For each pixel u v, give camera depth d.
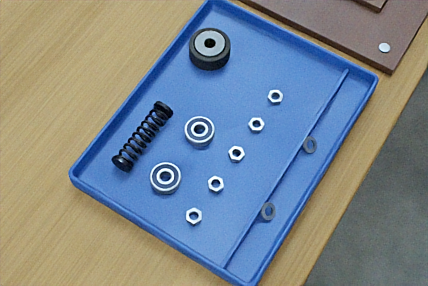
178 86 0.495
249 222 0.437
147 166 0.464
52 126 0.484
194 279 0.430
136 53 0.514
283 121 0.481
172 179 0.452
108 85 0.500
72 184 0.462
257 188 0.456
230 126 0.479
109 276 0.432
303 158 0.466
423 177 1.341
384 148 1.372
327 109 0.485
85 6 0.536
